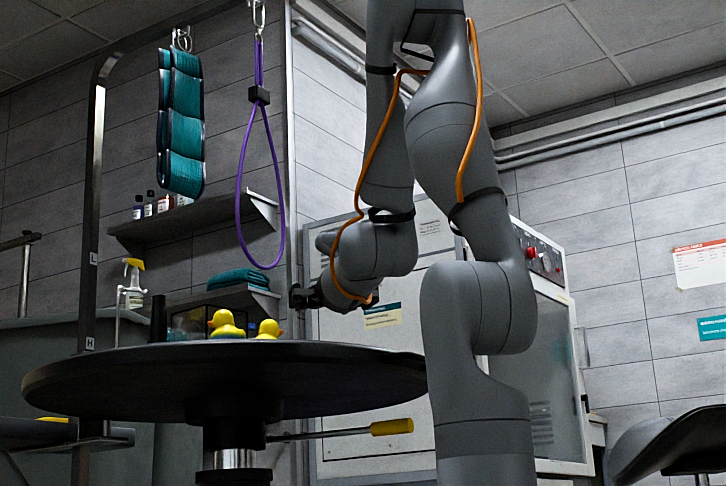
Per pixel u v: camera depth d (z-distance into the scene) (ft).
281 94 11.655
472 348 2.891
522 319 2.876
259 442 4.395
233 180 11.760
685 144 15.211
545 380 12.282
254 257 11.265
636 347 14.871
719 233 14.580
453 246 10.015
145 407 4.615
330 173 12.097
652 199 15.297
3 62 14.117
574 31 14.038
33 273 13.515
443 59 3.461
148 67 13.188
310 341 3.746
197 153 5.193
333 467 10.188
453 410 2.774
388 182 3.804
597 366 15.144
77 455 4.988
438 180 3.196
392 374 4.069
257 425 4.408
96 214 5.431
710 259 14.557
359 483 9.951
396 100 3.671
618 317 15.144
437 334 2.863
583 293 15.565
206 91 12.417
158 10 12.951
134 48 5.618
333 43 12.625
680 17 13.794
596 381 15.095
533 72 15.238
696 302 14.524
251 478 4.269
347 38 13.028
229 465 4.339
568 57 14.807
